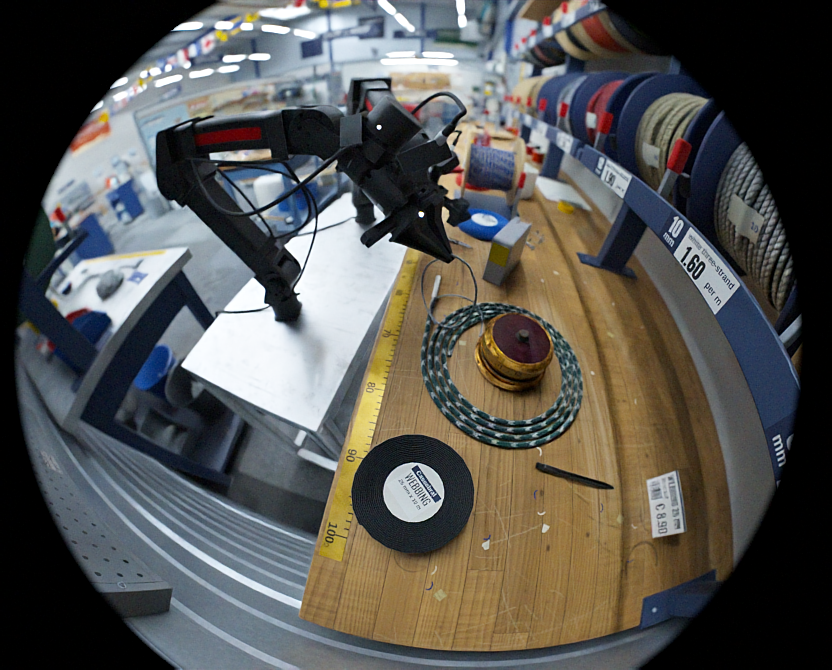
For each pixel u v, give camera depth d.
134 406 1.076
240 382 0.442
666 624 0.131
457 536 0.256
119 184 2.836
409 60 5.448
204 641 0.095
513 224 0.471
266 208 0.251
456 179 0.842
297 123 0.227
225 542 0.395
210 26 3.881
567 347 0.411
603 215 0.813
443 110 6.581
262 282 0.438
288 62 8.677
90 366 0.367
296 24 6.723
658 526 0.218
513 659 0.163
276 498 1.014
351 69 6.050
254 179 3.260
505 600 0.205
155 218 3.235
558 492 0.279
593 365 0.395
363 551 0.245
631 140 0.298
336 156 0.244
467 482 0.274
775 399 0.066
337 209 0.851
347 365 0.469
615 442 0.313
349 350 0.489
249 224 0.377
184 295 0.711
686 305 0.432
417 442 0.302
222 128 0.217
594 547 0.229
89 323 0.385
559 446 0.317
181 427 1.062
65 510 0.091
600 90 0.357
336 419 1.263
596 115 0.389
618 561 0.211
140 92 4.425
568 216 0.754
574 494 0.275
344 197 0.918
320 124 0.227
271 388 0.437
